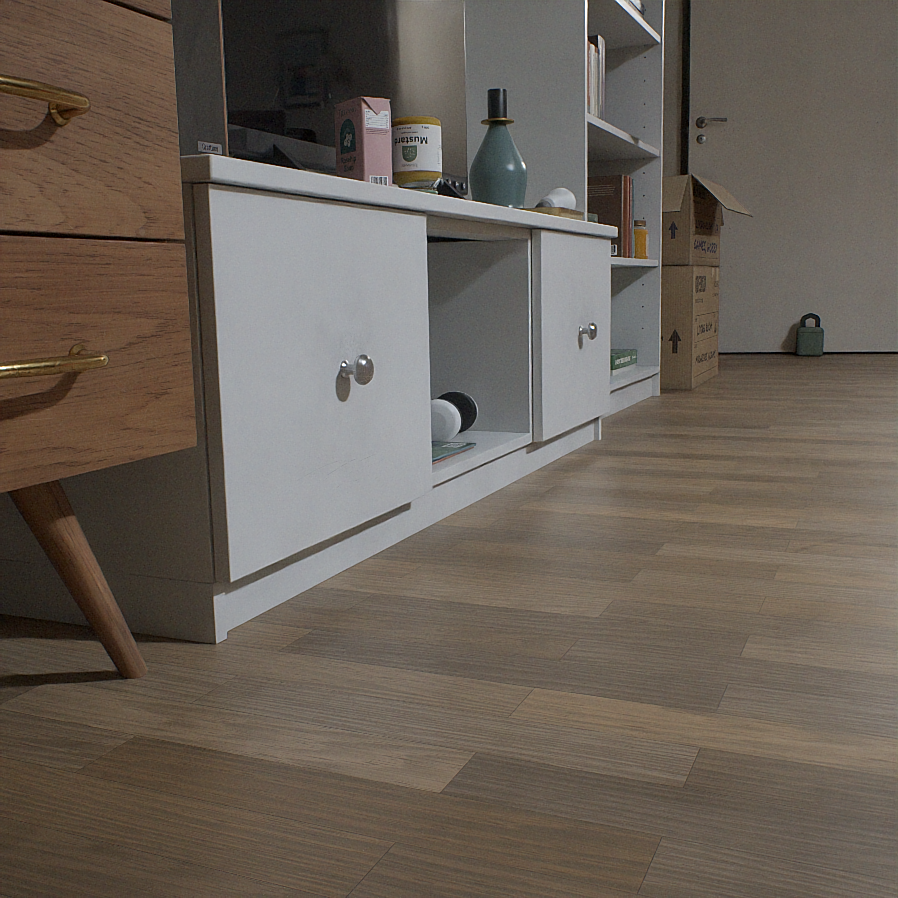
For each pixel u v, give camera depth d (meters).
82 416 0.750
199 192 0.911
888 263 4.516
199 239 0.918
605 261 2.121
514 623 1.023
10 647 0.983
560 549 1.306
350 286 1.146
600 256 2.084
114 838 0.634
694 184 3.183
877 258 4.524
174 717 0.813
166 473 0.972
